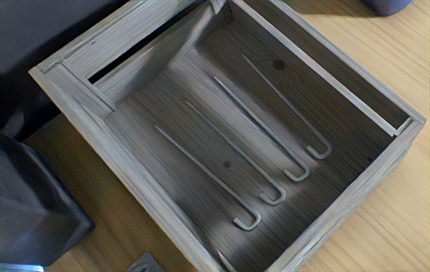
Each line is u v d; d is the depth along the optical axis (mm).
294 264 565
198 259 504
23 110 726
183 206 710
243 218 702
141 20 688
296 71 806
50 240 630
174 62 825
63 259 688
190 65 821
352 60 614
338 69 649
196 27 803
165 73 815
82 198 729
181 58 828
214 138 760
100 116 762
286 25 680
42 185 641
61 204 645
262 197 710
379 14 882
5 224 530
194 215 704
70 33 692
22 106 719
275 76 810
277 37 759
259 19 775
